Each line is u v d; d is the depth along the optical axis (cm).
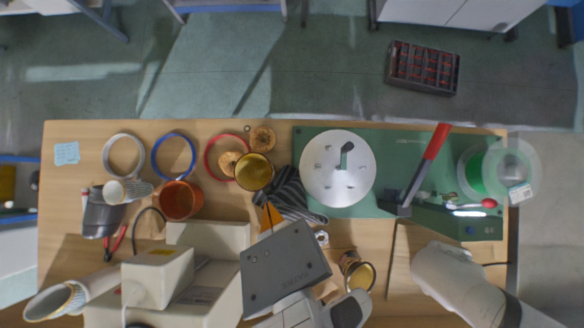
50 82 131.0
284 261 17.5
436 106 130.8
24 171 114.5
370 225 43.4
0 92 130.7
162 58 131.7
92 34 132.5
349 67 131.6
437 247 41.5
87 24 132.8
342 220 43.4
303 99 130.7
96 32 132.6
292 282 15.6
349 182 37.6
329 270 16.8
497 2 101.5
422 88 126.4
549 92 131.6
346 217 42.1
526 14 107.1
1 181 107.8
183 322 22.1
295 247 18.3
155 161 43.7
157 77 131.2
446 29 133.1
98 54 131.9
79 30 132.6
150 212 43.4
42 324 33.7
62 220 43.2
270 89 130.9
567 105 131.2
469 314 26.5
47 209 43.3
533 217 43.5
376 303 42.7
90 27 132.7
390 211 35.4
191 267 28.6
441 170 42.5
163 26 132.7
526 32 133.3
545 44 133.0
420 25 133.1
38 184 101.0
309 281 15.2
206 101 130.5
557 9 132.9
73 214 43.3
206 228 38.3
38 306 27.7
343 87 131.1
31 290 125.1
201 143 44.0
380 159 42.6
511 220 45.5
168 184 37.4
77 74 131.3
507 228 46.4
